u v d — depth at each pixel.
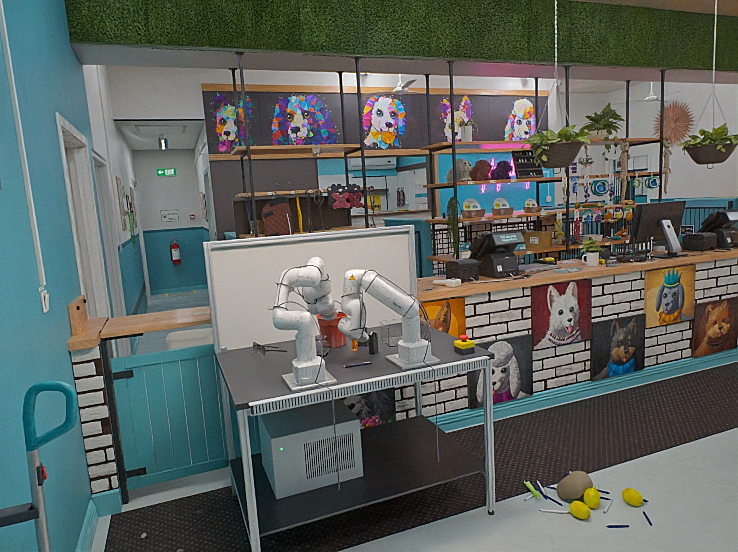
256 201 4.758
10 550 1.469
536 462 2.880
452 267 3.479
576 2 5.113
